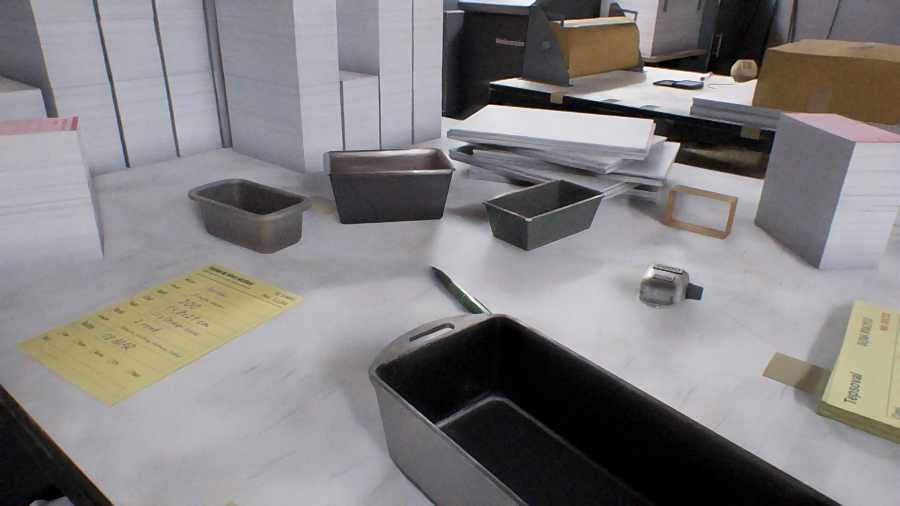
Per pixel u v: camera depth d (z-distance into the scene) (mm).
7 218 655
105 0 929
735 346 575
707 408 492
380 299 641
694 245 788
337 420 469
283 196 767
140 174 1001
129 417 466
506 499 313
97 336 565
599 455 422
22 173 646
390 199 816
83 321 588
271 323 593
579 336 585
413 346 431
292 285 665
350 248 756
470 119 1047
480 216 864
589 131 987
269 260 720
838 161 694
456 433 451
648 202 933
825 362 554
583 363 420
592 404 420
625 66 2455
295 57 944
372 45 1075
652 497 393
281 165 1054
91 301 624
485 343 471
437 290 662
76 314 600
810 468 434
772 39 4984
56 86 910
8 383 501
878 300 664
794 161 773
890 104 1460
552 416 450
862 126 741
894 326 587
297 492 404
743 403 498
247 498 398
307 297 642
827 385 500
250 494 401
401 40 1103
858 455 447
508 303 640
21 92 887
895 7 4393
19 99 887
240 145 1113
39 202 663
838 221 705
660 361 550
